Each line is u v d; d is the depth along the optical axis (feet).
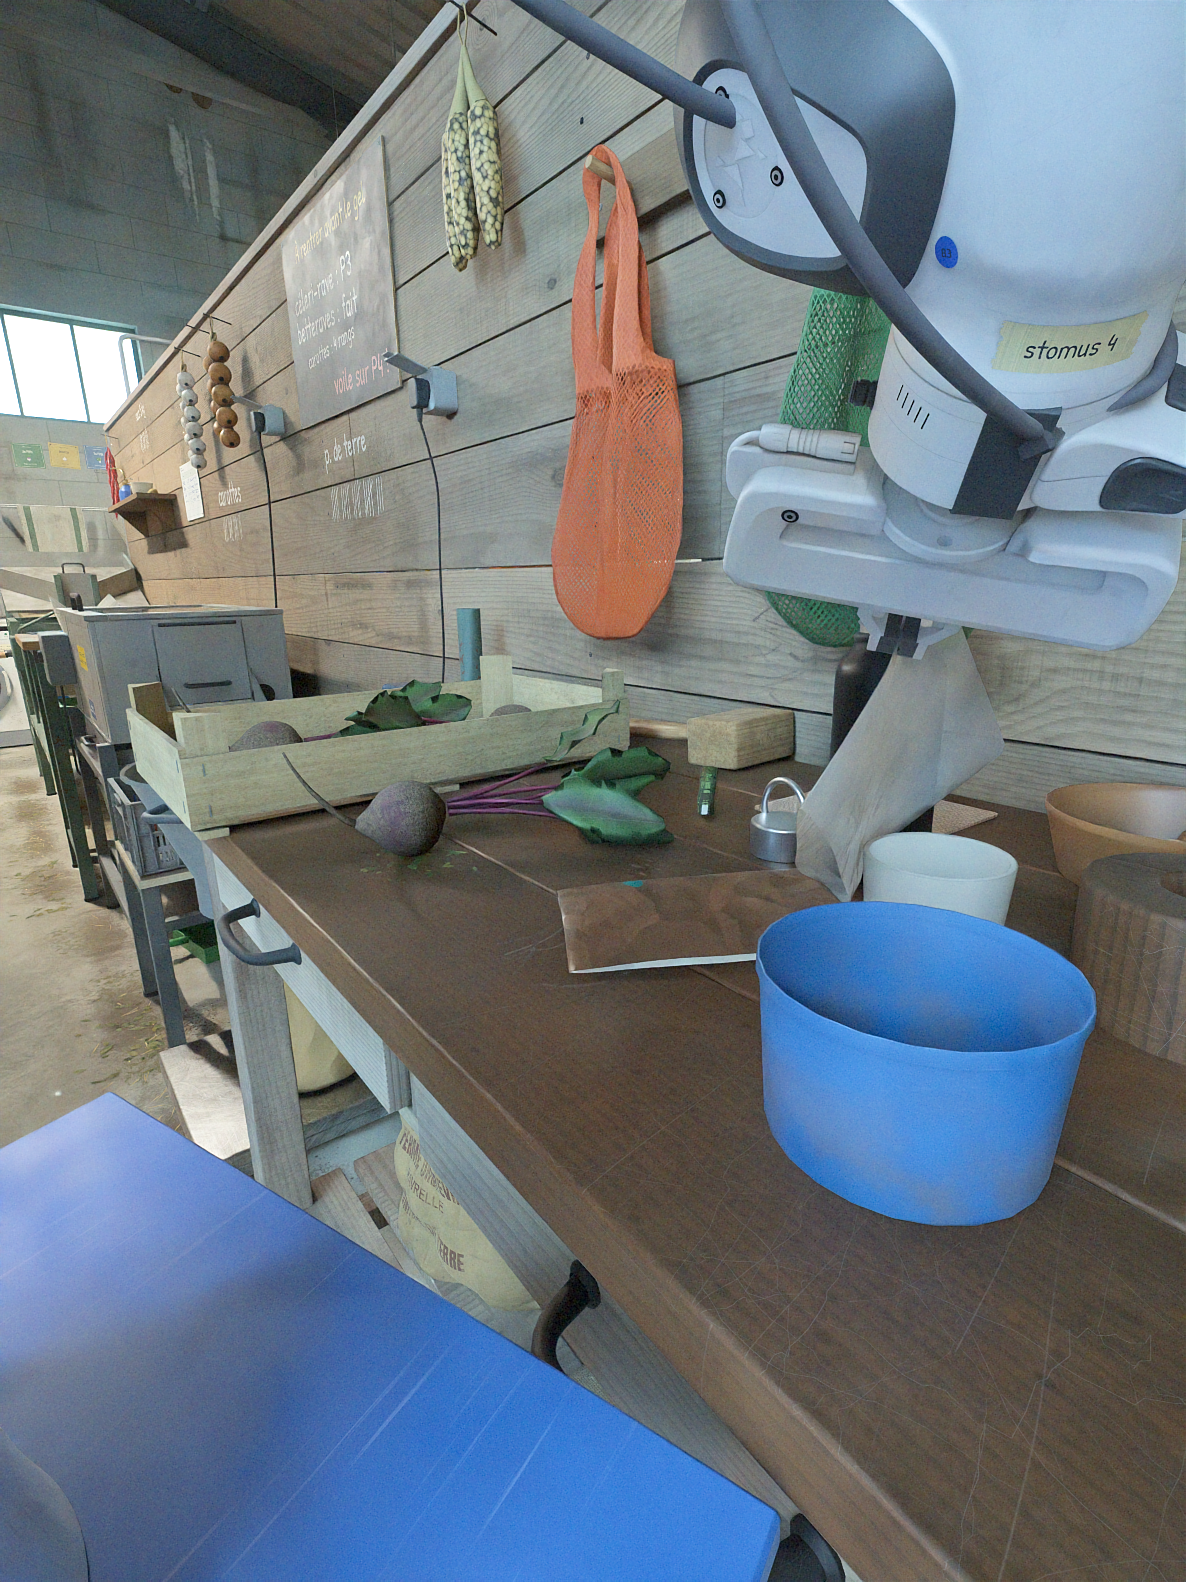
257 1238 0.968
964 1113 0.836
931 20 0.676
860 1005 1.209
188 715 2.214
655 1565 0.645
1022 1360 0.743
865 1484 0.650
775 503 1.194
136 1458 0.732
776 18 0.724
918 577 1.237
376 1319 0.860
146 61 17.786
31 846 10.946
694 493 3.336
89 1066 5.936
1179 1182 0.954
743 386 3.032
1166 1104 1.091
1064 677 2.310
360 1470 0.717
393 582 5.886
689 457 3.323
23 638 8.587
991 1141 0.848
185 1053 5.616
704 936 1.528
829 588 1.321
